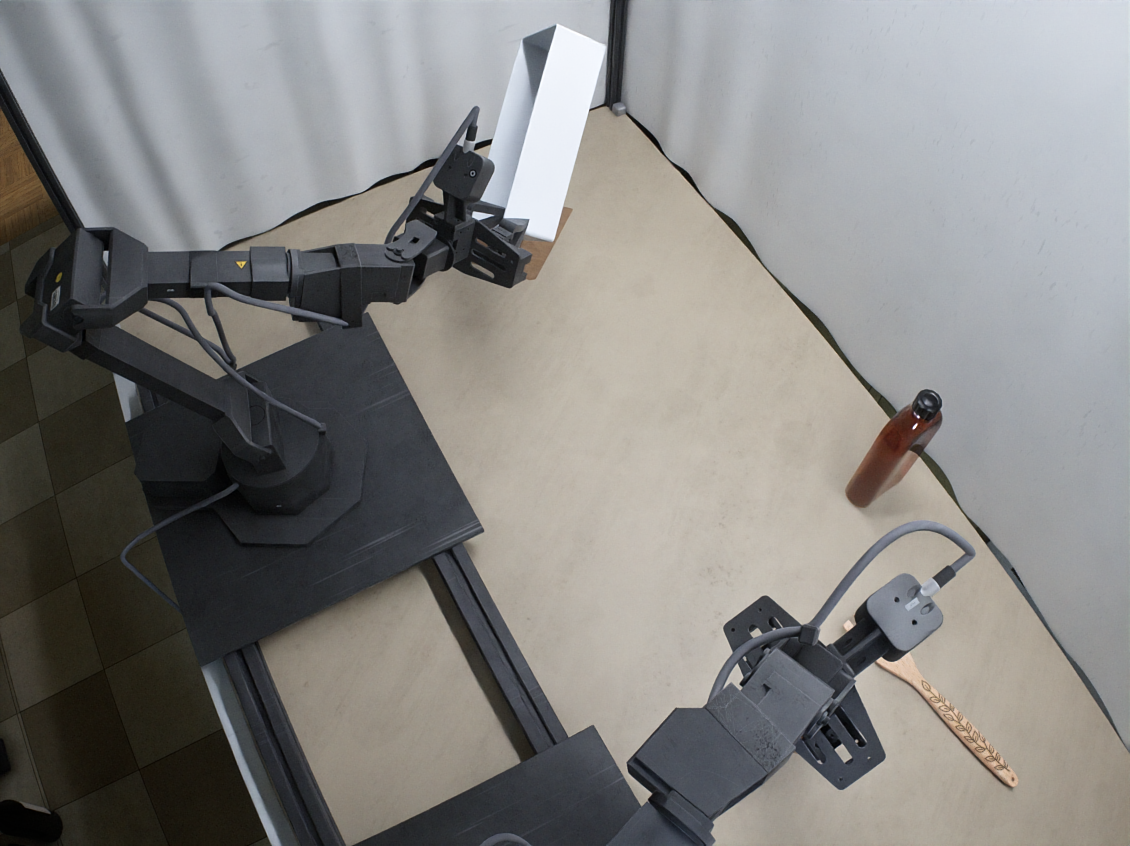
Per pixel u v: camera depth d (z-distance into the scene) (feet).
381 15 3.673
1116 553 2.781
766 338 4.021
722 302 4.126
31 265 7.543
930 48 2.638
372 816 2.933
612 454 3.700
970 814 2.919
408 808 2.953
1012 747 3.045
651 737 1.553
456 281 4.174
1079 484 2.876
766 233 4.114
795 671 1.590
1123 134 2.081
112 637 5.711
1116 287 2.347
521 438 3.735
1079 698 3.134
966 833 2.882
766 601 2.015
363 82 3.962
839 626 3.318
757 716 1.539
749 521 3.548
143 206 3.803
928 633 1.781
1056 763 3.001
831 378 3.913
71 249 2.206
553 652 3.264
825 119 3.315
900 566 3.446
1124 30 1.899
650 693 3.186
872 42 2.863
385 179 8.014
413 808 2.954
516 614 3.339
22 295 7.347
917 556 3.468
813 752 1.950
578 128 3.186
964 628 3.305
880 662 3.216
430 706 3.149
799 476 3.655
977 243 2.897
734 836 2.912
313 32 3.549
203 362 3.928
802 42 3.213
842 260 3.710
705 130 4.192
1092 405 2.651
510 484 3.624
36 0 2.682
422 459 3.506
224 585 3.213
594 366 3.927
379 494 3.424
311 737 3.074
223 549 3.289
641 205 4.448
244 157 3.903
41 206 7.974
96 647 5.665
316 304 2.561
